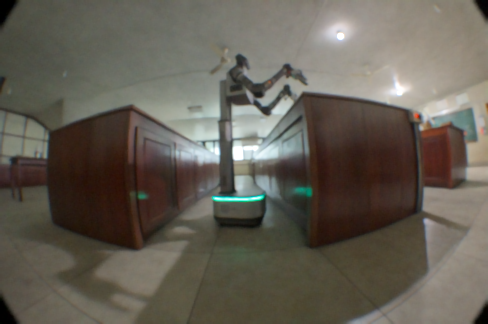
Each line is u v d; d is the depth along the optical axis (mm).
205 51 2795
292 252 747
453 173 910
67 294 198
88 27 1170
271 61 3289
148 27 1795
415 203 792
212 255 761
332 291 400
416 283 240
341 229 765
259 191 1383
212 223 1301
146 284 452
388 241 599
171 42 2334
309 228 779
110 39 1697
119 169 741
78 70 2015
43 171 2998
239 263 682
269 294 450
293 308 362
